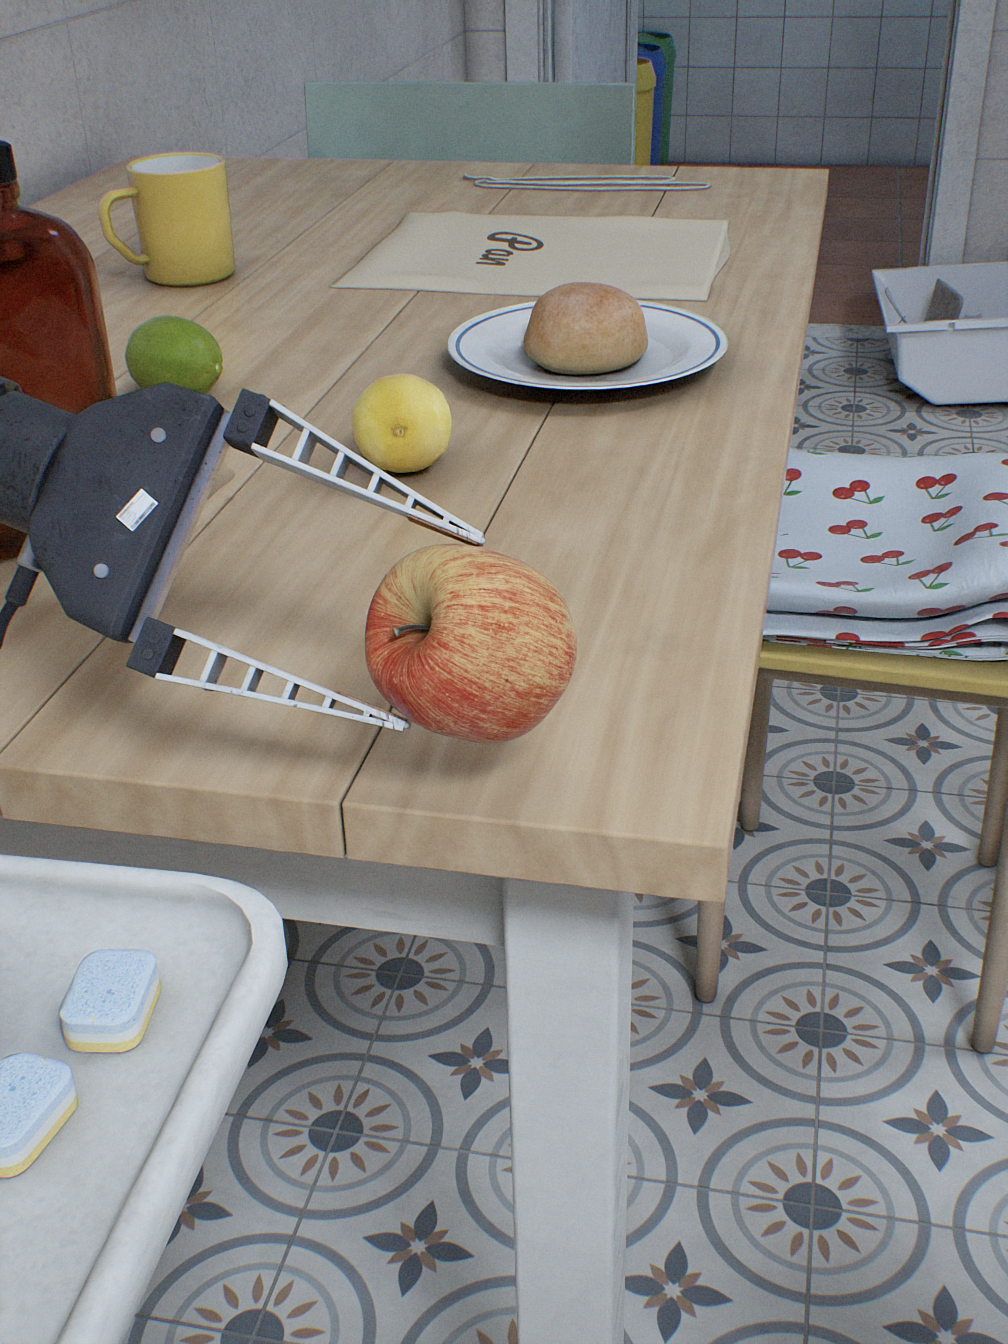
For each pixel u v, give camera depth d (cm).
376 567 80.6
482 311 119.4
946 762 195.0
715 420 97.7
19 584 57.9
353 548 82.7
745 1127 143.1
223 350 112.7
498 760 64.3
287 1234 133.9
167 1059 49.2
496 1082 148.9
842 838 181.6
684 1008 157.2
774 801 188.5
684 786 62.2
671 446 94.1
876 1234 132.3
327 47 244.3
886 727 202.5
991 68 308.9
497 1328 125.2
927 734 200.8
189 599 77.9
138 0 179.9
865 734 201.1
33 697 69.8
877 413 302.2
